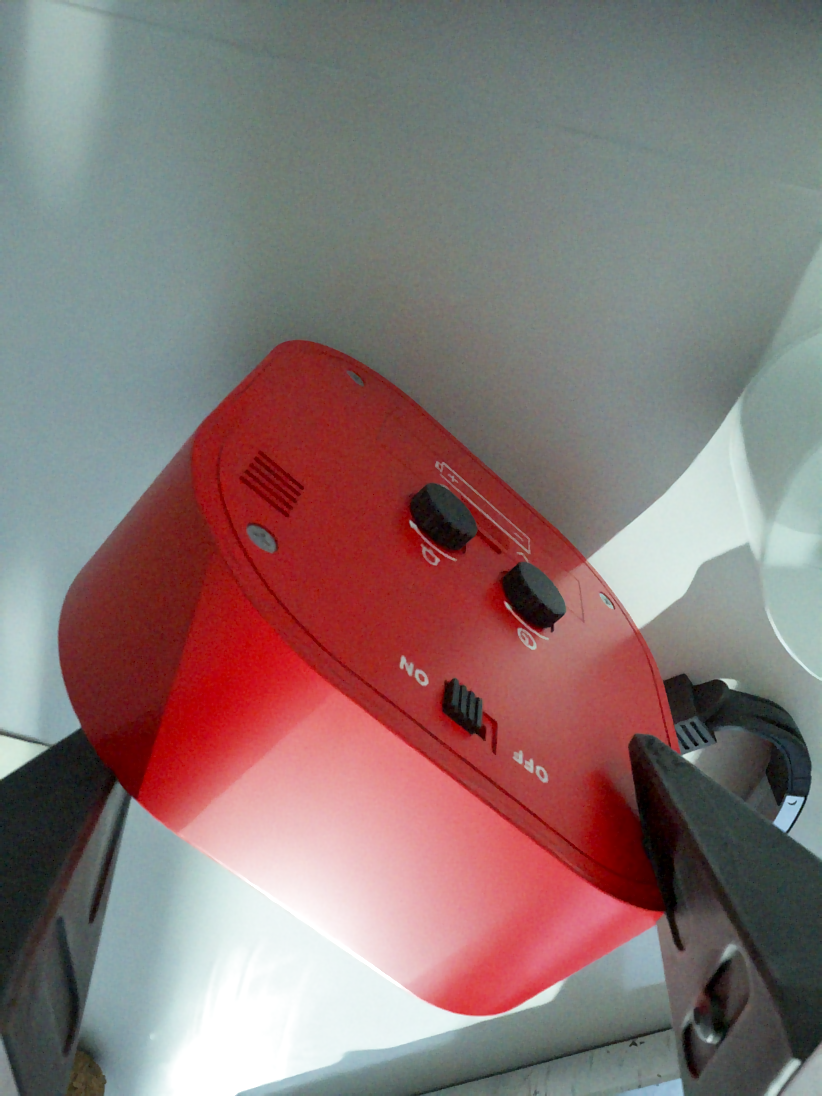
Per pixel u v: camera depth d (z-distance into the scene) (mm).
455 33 171
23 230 197
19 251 199
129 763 121
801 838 252
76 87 182
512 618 159
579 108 175
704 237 182
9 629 248
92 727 123
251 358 205
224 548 111
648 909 125
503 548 180
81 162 189
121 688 120
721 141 174
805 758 220
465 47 172
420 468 178
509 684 141
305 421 154
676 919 125
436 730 117
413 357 201
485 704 131
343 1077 327
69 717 261
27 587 241
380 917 126
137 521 126
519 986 134
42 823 110
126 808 131
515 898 122
